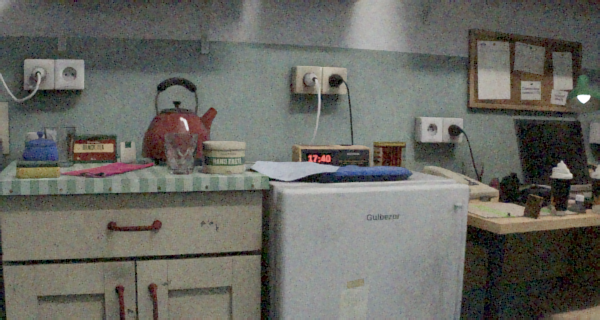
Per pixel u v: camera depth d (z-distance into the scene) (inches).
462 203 58.79
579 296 72.99
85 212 51.58
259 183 55.88
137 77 70.22
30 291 50.57
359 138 80.46
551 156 81.07
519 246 88.52
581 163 83.20
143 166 59.50
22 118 66.28
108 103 69.41
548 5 89.13
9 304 50.04
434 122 81.92
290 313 55.47
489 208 65.94
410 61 81.87
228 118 74.37
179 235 54.58
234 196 55.92
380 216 57.50
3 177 50.56
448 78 84.15
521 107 88.21
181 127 62.60
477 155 87.08
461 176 79.78
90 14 67.62
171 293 55.16
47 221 50.54
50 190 49.76
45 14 65.91
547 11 89.16
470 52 84.32
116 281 53.06
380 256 57.97
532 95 88.86
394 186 58.14
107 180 51.30
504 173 89.11
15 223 49.63
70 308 52.19
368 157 69.68
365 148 69.83
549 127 81.99
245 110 74.98
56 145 56.66
